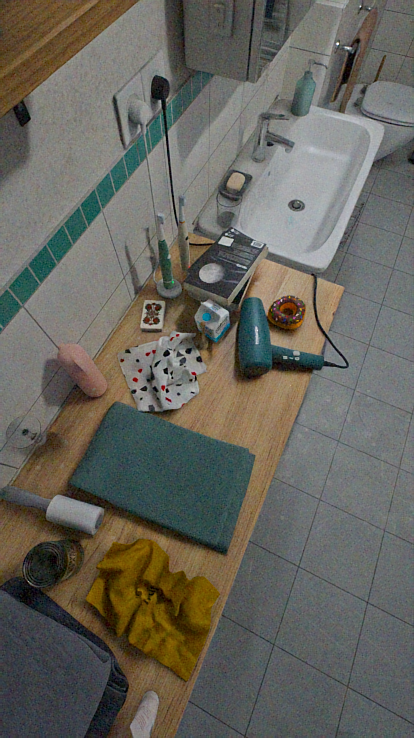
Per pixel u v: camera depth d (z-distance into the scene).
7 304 0.546
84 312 0.753
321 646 1.351
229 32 0.637
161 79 0.646
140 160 0.719
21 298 0.568
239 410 0.813
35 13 0.250
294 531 1.520
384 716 1.265
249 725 1.256
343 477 1.613
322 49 1.263
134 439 0.763
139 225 0.819
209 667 1.325
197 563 0.683
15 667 0.550
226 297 0.793
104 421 0.767
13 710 0.527
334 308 0.930
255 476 0.751
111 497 0.713
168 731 0.581
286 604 1.408
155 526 0.711
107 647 0.618
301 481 1.607
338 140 1.399
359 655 1.339
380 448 1.668
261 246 0.857
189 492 0.719
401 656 1.337
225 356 0.872
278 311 0.881
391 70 2.479
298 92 1.281
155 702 0.572
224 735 1.245
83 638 0.574
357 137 1.359
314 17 1.200
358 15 1.471
